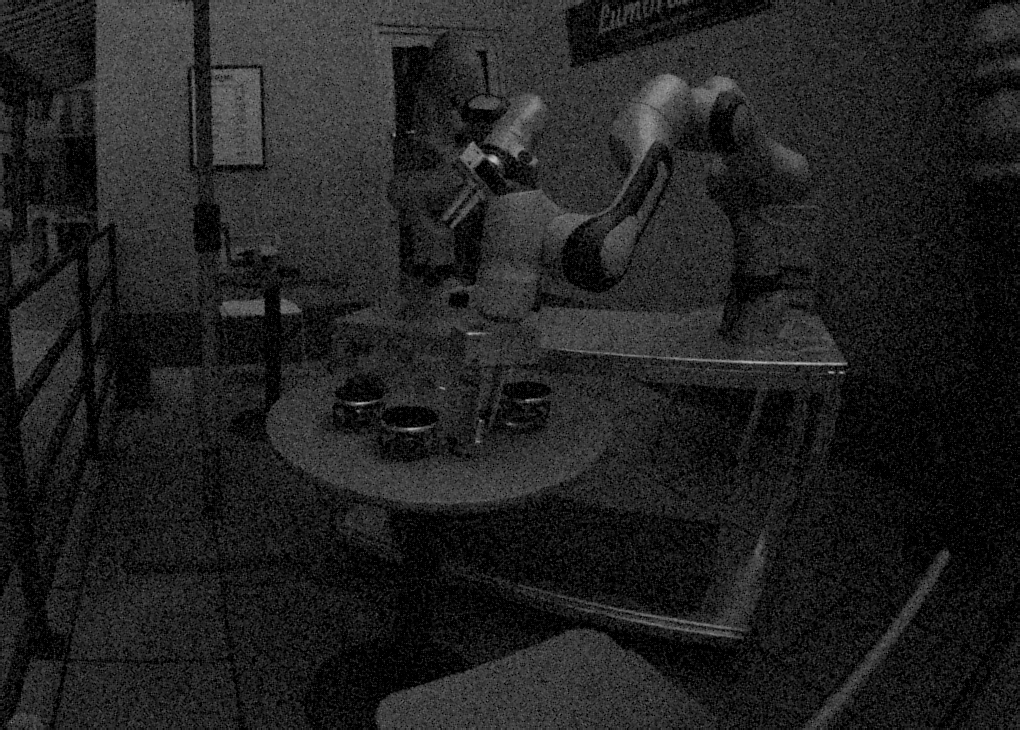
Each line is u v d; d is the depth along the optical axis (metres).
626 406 2.156
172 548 1.485
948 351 0.712
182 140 3.556
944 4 0.756
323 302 3.564
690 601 0.731
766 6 1.600
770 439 1.438
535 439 0.730
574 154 3.078
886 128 1.062
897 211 1.009
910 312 0.906
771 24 1.587
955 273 0.735
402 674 0.828
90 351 2.241
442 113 1.473
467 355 0.704
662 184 0.654
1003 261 0.439
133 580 1.384
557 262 0.680
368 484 0.679
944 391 0.690
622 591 0.863
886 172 1.064
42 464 1.362
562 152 3.201
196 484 1.897
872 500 0.795
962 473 0.509
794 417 0.804
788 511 0.996
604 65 2.757
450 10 3.707
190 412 2.737
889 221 1.043
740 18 1.757
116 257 3.500
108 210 3.510
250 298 3.538
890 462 0.836
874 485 0.849
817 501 0.959
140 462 2.181
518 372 1.030
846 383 1.136
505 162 0.993
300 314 3.015
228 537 1.542
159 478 2.042
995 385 0.406
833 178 1.314
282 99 3.605
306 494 1.876
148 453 2.268
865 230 1.151
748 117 0.677
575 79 3.037
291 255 3.565
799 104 1.478
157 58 3.570
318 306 3.555
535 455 0.681
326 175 3.601
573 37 3.021
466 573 1.126
